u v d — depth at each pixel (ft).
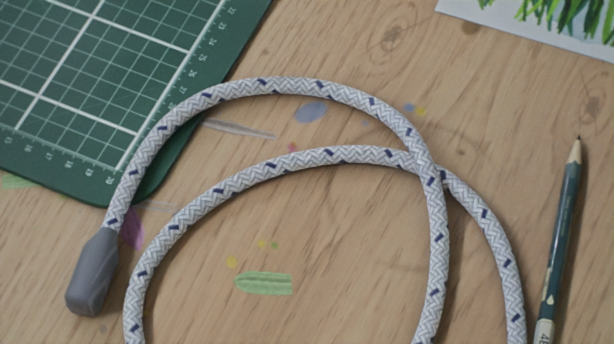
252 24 2.728
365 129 2.635
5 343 2.435
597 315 2.467
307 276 2.497
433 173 2.535
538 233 2.539
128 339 2.412
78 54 2.694
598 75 2.694
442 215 2.510
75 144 2.603
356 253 2.518
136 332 2.416
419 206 2.562
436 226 2.503
